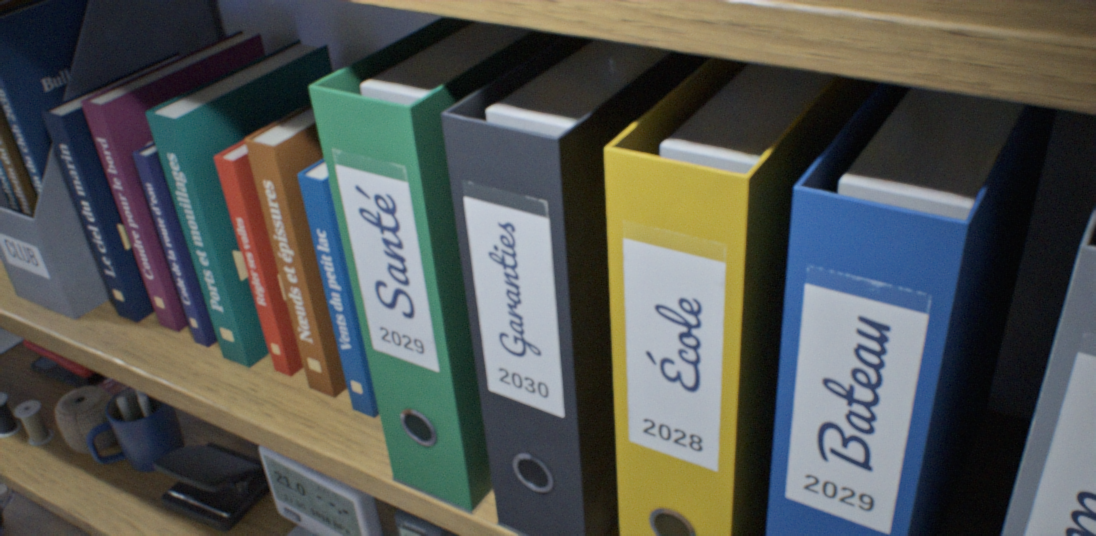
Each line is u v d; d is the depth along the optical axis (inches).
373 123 22.22
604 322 23.59
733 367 20.27
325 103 22.73
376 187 23.25
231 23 40.41
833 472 20.24
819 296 18.22
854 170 18.45
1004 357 29.61
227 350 34.96
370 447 31.03
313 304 31.01
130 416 51.81
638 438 22.86
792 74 22.38
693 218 18.86
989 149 18.79
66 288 37.36
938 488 23.17
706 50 16.81
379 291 25.26
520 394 24.36
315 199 27.86
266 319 33.12
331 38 37.80
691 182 18.46
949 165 18.37
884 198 17.85
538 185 20.52
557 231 20.89
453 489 28.23
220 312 33.87
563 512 25.95
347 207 24.21
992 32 14.25
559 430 24.28
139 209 34.09
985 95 14.76
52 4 34.49
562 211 20.53
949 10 14.89
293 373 34.26
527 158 20.30
